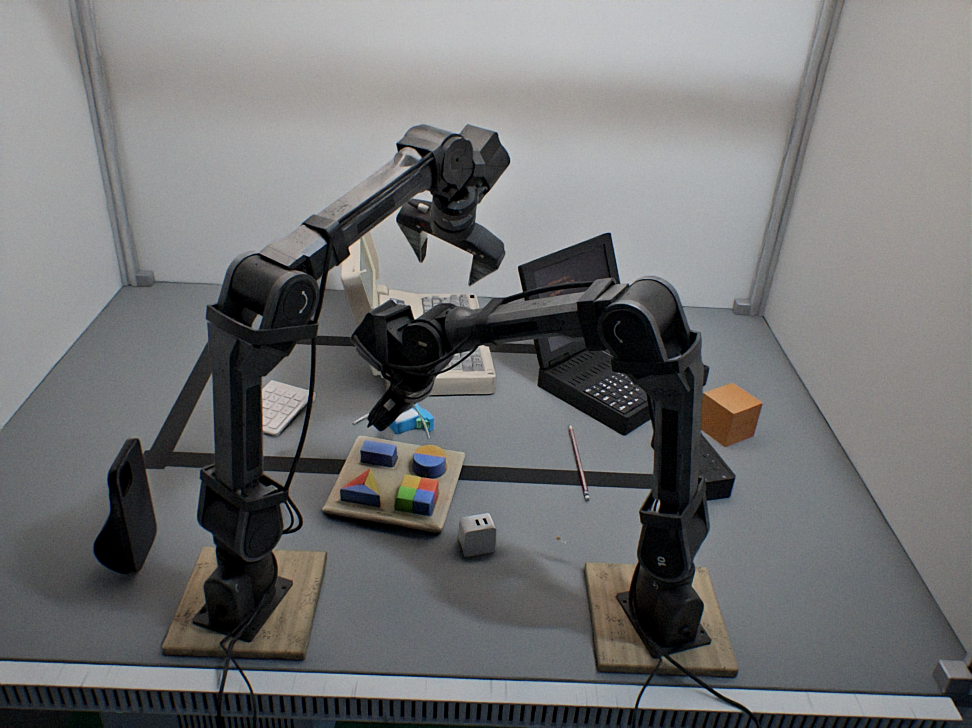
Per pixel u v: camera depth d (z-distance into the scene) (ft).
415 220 3.750
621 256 5.720
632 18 4.931
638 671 3.196
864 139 4.454
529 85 5.135
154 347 5.081
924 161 3.854
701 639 3.283
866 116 4.443
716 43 5.001
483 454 4.334
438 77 5.114
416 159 3.146
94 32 4.957
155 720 4.356
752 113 5.213
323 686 3.098
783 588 3.626
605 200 5.514
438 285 5.843
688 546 3.055
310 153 5.364
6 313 4.310
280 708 3.117
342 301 5.720
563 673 3.189
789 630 3.426
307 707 3.105
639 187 5.466
